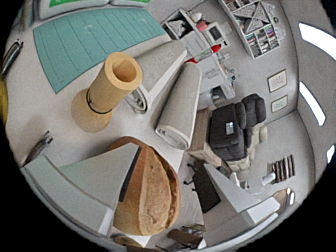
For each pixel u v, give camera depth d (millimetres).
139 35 256
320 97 491
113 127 134
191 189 1235
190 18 1273
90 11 148
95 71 140
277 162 1219
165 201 61
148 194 59
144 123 179
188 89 263
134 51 226
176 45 310
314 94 703
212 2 1332
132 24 249
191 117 217
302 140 967
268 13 878
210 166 56
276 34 986
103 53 157
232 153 1301
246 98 1581
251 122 1574
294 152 1000
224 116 1546
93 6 153
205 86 1650
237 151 1246
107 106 67
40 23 51
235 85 2058
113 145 95
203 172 51
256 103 1427
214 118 1667
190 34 1280
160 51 238
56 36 85
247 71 1803
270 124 2167
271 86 1726
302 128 1151
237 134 1159
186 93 251
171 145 204
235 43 1610
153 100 167
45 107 63
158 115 212
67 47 102
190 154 1576
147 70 168
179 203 73
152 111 204
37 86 57
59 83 86
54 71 82
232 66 1867
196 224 763
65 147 69
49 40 74
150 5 629
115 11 212
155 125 196
